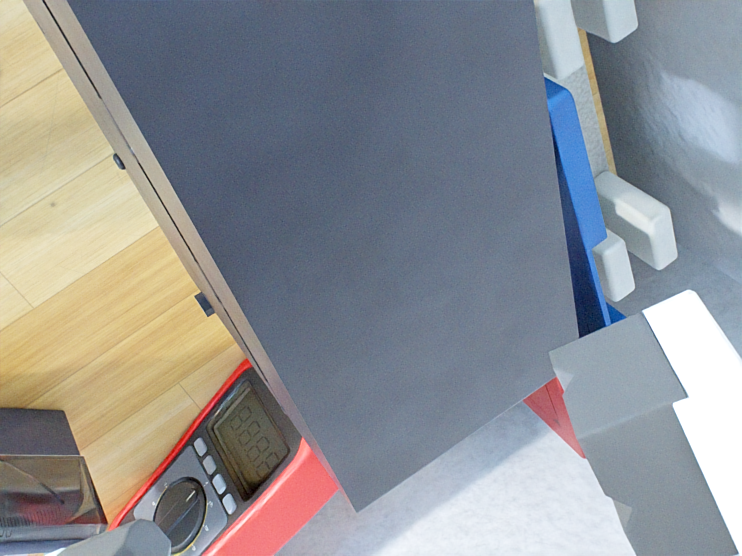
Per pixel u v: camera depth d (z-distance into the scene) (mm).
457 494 504
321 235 180
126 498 474
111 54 137
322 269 185
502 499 492
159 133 148
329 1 150
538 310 233
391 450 236
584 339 87
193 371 453
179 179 155
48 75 346
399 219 188
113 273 403
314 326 194
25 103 347
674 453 76
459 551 481
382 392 219
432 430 240
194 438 462
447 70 172
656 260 494
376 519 511
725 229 510
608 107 538
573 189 341
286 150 163
